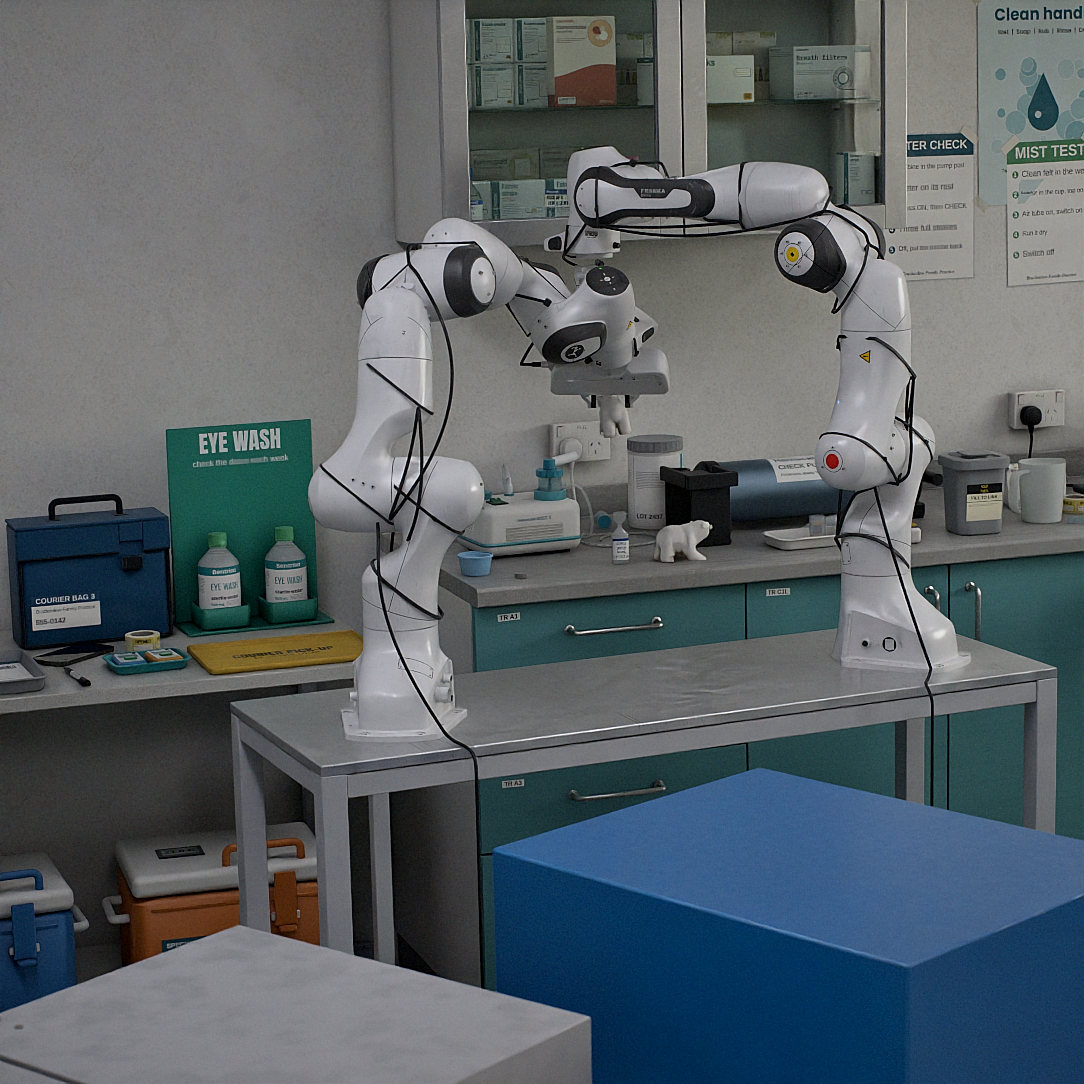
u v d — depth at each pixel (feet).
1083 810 15.924
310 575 15.651
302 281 15.705
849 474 13.155
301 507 15.563
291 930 14.620
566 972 9.397
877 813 9.929
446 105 14.747
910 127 16.896
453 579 14.698
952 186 17.058
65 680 14.069
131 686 13.901
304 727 12.455
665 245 16.455
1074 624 15.690
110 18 15.072
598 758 12.322
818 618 15.101
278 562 15.294
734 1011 8.815
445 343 16.070
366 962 8.728
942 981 8.377
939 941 8.458
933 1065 8.395
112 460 15.490
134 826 15.894
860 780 15.366
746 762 15.121
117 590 14.962
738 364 16.754
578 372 14.216
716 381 16.721
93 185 15.193
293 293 15.698
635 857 9.445
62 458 15.388
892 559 13.428
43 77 14.998
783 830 9.737
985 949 8.529
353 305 15.835
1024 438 17.547
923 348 17.182
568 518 15.256
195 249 15.455
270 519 15.504
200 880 14.502
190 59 15.265
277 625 15.275
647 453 15.920
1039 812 13.418
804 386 16.936
